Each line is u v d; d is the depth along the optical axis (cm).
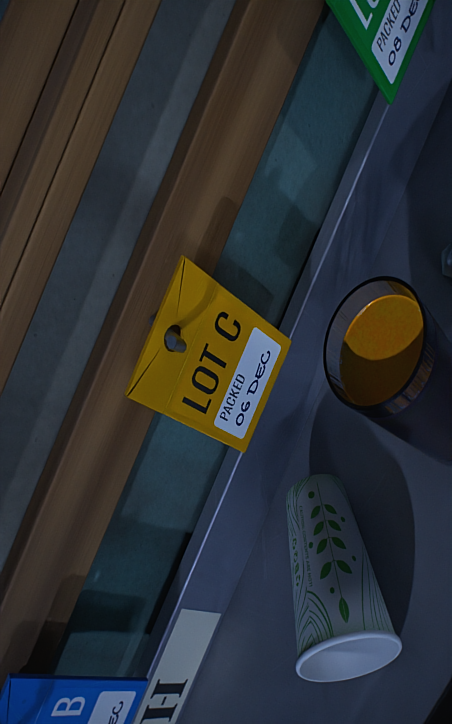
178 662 47.4
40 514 35.3
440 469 38.9
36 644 38.0
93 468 36.8
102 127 22.7
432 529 38.1
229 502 45.7
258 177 41.5
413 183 48.2
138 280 34.9
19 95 27.0
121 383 36.3
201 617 47.7
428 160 47.7
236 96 35.5
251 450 45.6
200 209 36.3
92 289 35.6
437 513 38.1
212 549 46.1
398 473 41.2
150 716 47.1
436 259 44.2
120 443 37.6
